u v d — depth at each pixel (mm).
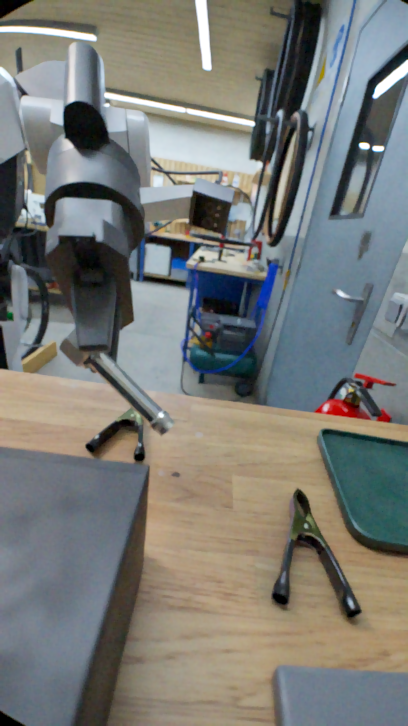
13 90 534
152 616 189
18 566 117
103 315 206
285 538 252
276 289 2087
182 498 273
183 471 303
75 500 147
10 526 131
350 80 1227
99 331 201
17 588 110
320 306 1213
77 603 109
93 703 104
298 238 1688
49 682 90
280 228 1682
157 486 281
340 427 421
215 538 243
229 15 2247
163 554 225
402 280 699
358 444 384
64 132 267
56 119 265
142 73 3463
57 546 126
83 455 301
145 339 2998
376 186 890
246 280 2342
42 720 81
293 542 233
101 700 119
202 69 3139
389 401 684
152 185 5225
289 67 1809
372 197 905
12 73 4059
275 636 189
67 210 214
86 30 2676
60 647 98
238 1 2078
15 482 151
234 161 5080
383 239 811
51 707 85
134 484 161
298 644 187
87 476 161
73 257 198
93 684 100
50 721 82
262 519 266
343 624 201
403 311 620
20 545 124
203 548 234
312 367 1207
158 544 231
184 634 183
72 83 234
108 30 2702
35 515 137
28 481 153
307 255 1485
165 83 3623
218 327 2114
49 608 107
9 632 99
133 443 328
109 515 143
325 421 429
